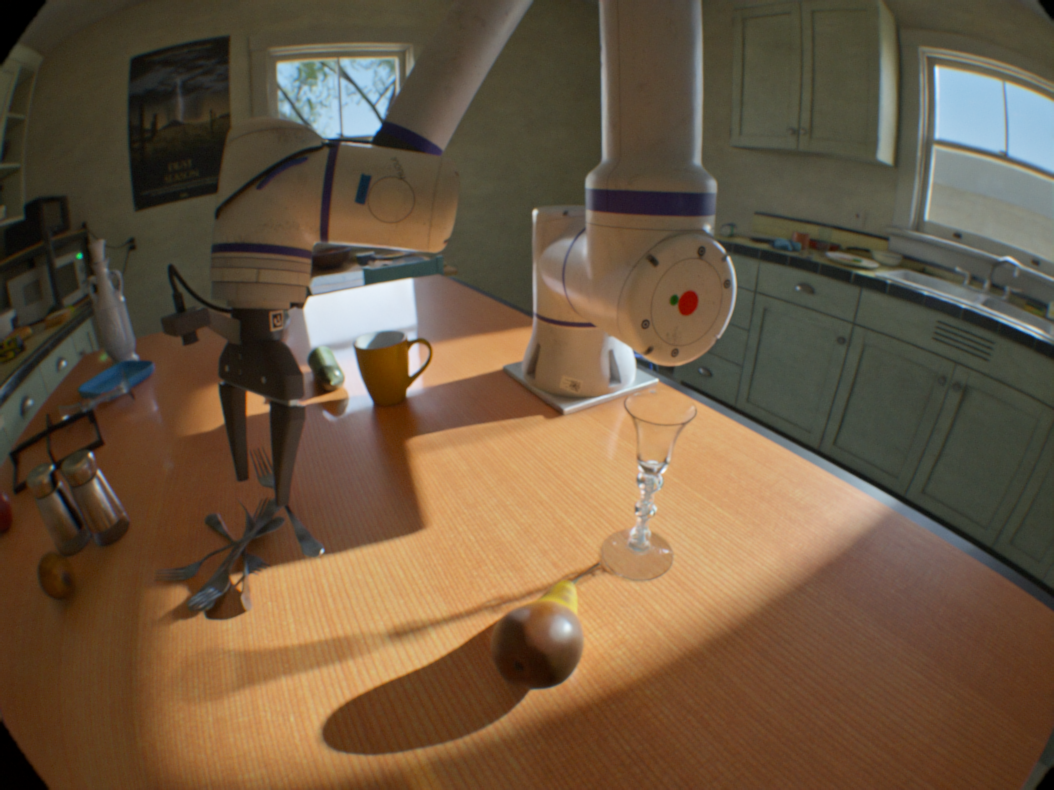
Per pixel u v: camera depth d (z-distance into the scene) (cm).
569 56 274.7
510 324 109.0
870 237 189.6
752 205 245.9
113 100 141.4
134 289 190.8
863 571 39.0
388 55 224.8
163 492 49.6
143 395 76.0
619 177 44.8
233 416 41.9
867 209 187.4
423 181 38.4
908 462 148.7
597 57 285.4
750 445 61.2
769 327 195.7
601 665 32.9
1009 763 13.6
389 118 46.9
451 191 39.6
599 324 57.0
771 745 25.1
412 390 77.4
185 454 57.9
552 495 52.6
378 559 43.0
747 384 213.7
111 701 22.6
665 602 38.3
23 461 50.9
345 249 241.0
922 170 157.6
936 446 137.1
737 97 199.3
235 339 36.3
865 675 28.6
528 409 71.3
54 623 26.8
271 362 36.2
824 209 208.1
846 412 171.0
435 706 29.4
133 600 33.4
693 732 27.0
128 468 53.5
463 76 46.2
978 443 122.0
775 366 198.0
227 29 162.1
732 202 257.2
